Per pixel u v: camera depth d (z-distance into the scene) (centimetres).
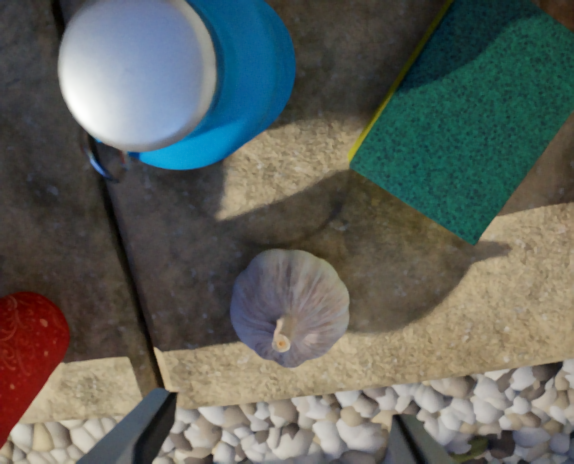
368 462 36.2
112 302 31.8
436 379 31.9
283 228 29.6
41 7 28.0
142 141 16.8
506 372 33.2
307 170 28.6
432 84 23.6
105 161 29.8
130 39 15.8
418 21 26.0
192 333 31.9
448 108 23.8
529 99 23.4
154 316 31.8
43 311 30.6
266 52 19.2
